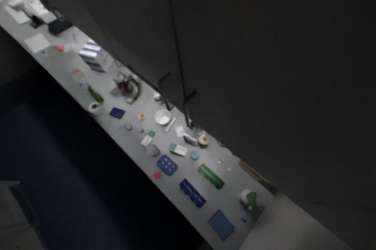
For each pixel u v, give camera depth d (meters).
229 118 0.306
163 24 0.241
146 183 1.786
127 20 0.315
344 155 0.183
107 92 1.208
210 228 0.817
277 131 0.232
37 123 2.192
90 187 1.811
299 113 0.181
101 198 1.757
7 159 2.013
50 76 2.341
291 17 0.123
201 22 0.186
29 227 1.617
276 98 0.188
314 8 0.112
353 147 0.168
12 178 1.916
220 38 0.183
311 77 0.144
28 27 1.550
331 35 0.116
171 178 0.926
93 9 0.404
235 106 0.261
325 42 0.120
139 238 1.587
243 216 0.829
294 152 0.240
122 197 1.745
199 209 0.854
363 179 0.191
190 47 0.233
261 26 0.142
